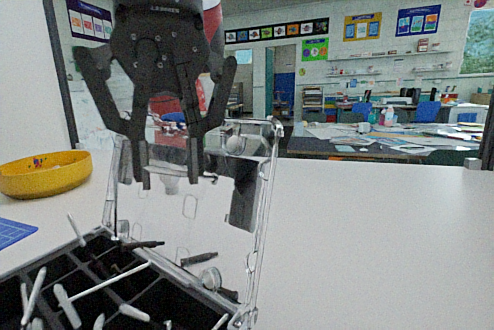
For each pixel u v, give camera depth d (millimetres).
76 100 1884
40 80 1048
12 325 288
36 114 1038
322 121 3419
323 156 4042
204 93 3956
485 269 344
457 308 288
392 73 5967
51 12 1060
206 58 207
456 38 5418
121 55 183
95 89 178
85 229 492
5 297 292
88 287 299
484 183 616
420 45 5576
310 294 317
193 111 203
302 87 6482
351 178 687
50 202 623
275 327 276
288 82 9377
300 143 2078
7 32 925
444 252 381
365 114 4280
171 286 279
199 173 214
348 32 6062
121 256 347
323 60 6400
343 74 6118
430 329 266
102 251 379
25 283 284
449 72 5602
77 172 691
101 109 180
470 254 374
